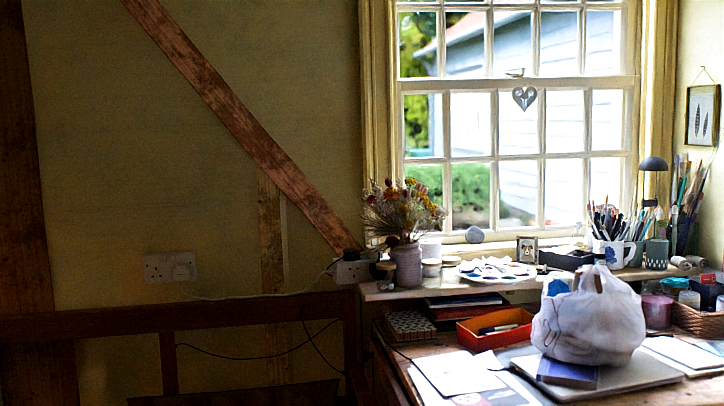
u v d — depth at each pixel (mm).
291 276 1837
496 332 1607
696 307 1668
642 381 1312
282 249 1811
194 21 1696
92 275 1745
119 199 1728
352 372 1779
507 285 1692
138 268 1763
